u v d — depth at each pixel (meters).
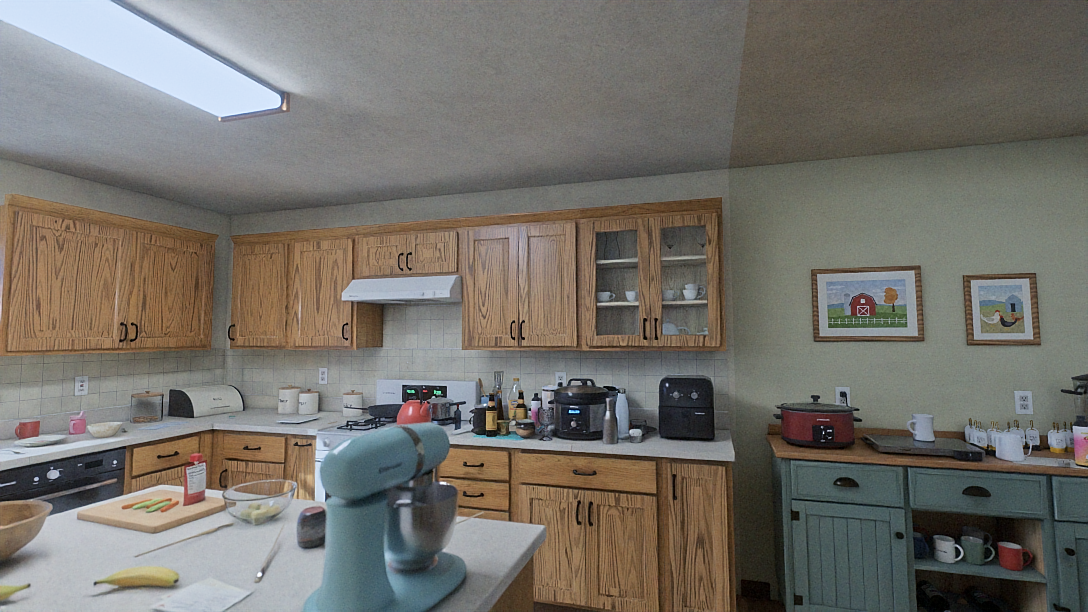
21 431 2.815
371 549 1.002
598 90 2.103
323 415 3.630
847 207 2.908
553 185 3.430
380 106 2.239
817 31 1.701
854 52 1.830
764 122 2.431
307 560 1.288
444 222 3.282
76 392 3.166
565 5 1.559
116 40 1.611
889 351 2.805
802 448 2.576
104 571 1.235
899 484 2.360
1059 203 2.627
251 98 2.006
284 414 3.687
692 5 1.563
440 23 1.646
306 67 1.911
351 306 3.455
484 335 3.157
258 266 3.703
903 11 1.599
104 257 3.047
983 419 2.663
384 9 1.574
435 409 3.246
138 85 2.043
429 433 1.186
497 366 3.457
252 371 4.057
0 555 1.235
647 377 3.164
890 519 2.362
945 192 2.775
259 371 4.037
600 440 2.723
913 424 2.581
